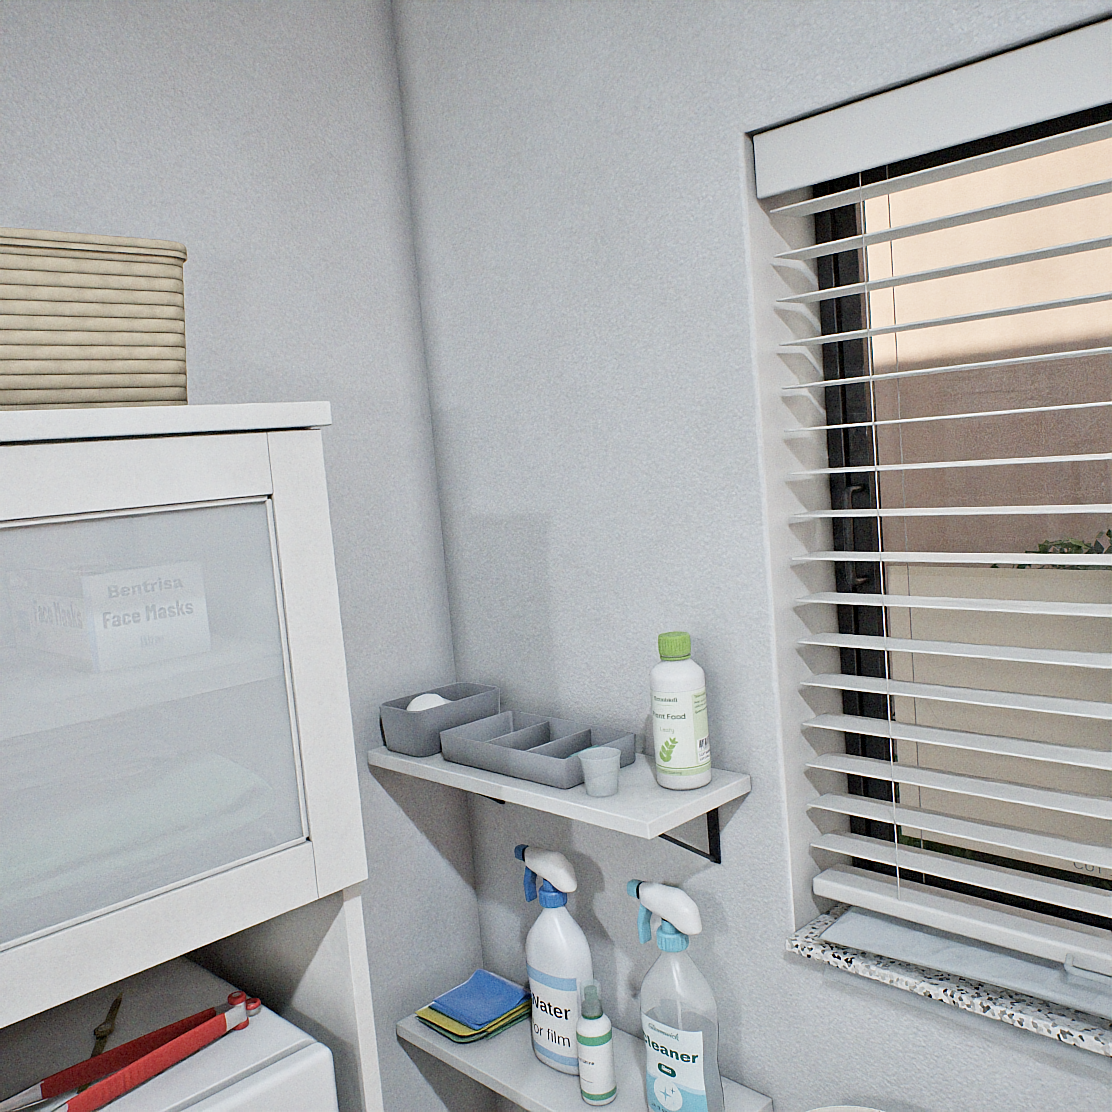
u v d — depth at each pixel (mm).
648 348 1160
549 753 1212
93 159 1132
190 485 797
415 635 1437
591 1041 1174
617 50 1138
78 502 740
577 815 1088
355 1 1358
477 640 1441
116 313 837
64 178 1111
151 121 1175
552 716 1352
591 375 1226
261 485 838
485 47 1281
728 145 1053
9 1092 871
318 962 966
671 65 1090
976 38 870
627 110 1138
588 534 1263
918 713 1134
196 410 793
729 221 1064
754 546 1094
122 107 1153
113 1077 839
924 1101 1035
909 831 1160
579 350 1235
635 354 1175
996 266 948
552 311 1258
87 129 1127
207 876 814
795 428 1115
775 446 1090
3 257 777
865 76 942
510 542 1366
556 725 1303
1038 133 967
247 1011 971
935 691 1022
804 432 1127
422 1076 1455
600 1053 1175
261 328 1272
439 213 1382
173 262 868
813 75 978
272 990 1041
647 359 1163
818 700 1153
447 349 1406
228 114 1239
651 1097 1146
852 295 1119
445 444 1436
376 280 1386
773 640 1094
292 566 858
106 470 753
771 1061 1167
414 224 1422
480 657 1441
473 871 1514
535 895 1290
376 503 1390
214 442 810
